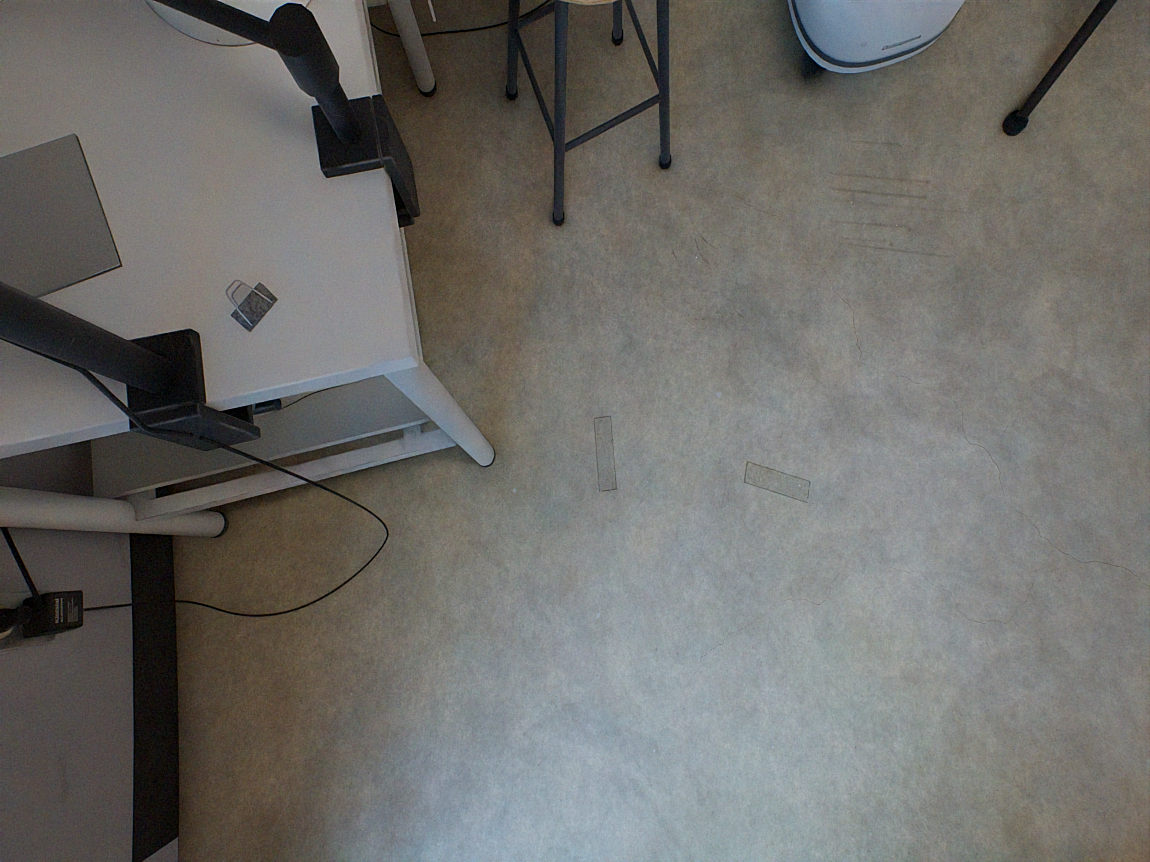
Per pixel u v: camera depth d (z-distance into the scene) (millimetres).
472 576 1192
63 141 541
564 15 920
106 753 1009
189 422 504
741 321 1273
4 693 877
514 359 1262
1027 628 1177
